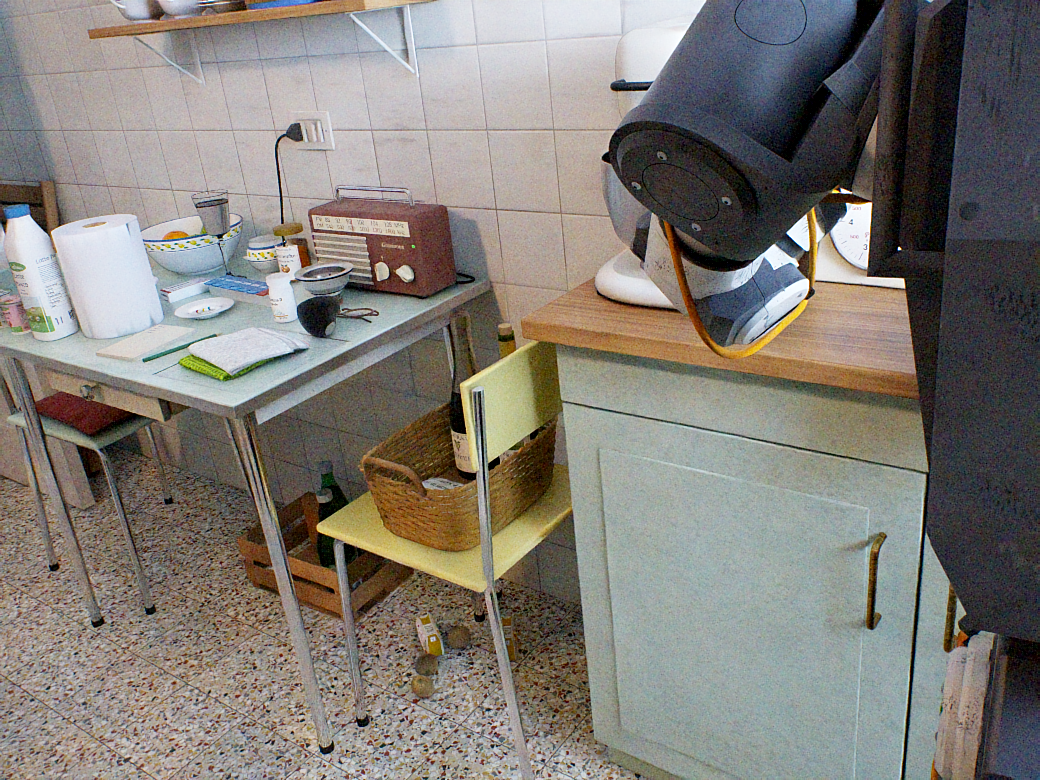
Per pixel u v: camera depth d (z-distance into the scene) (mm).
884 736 1254
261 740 1833
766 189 475
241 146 2176
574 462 1392
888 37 407
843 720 1279
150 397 1622
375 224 1779
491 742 1762
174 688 2003
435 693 1901
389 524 1589
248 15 1710
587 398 1328
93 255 1723
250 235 2288
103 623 2247
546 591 2160
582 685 1875
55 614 2305
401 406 2205
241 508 2690
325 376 1631
